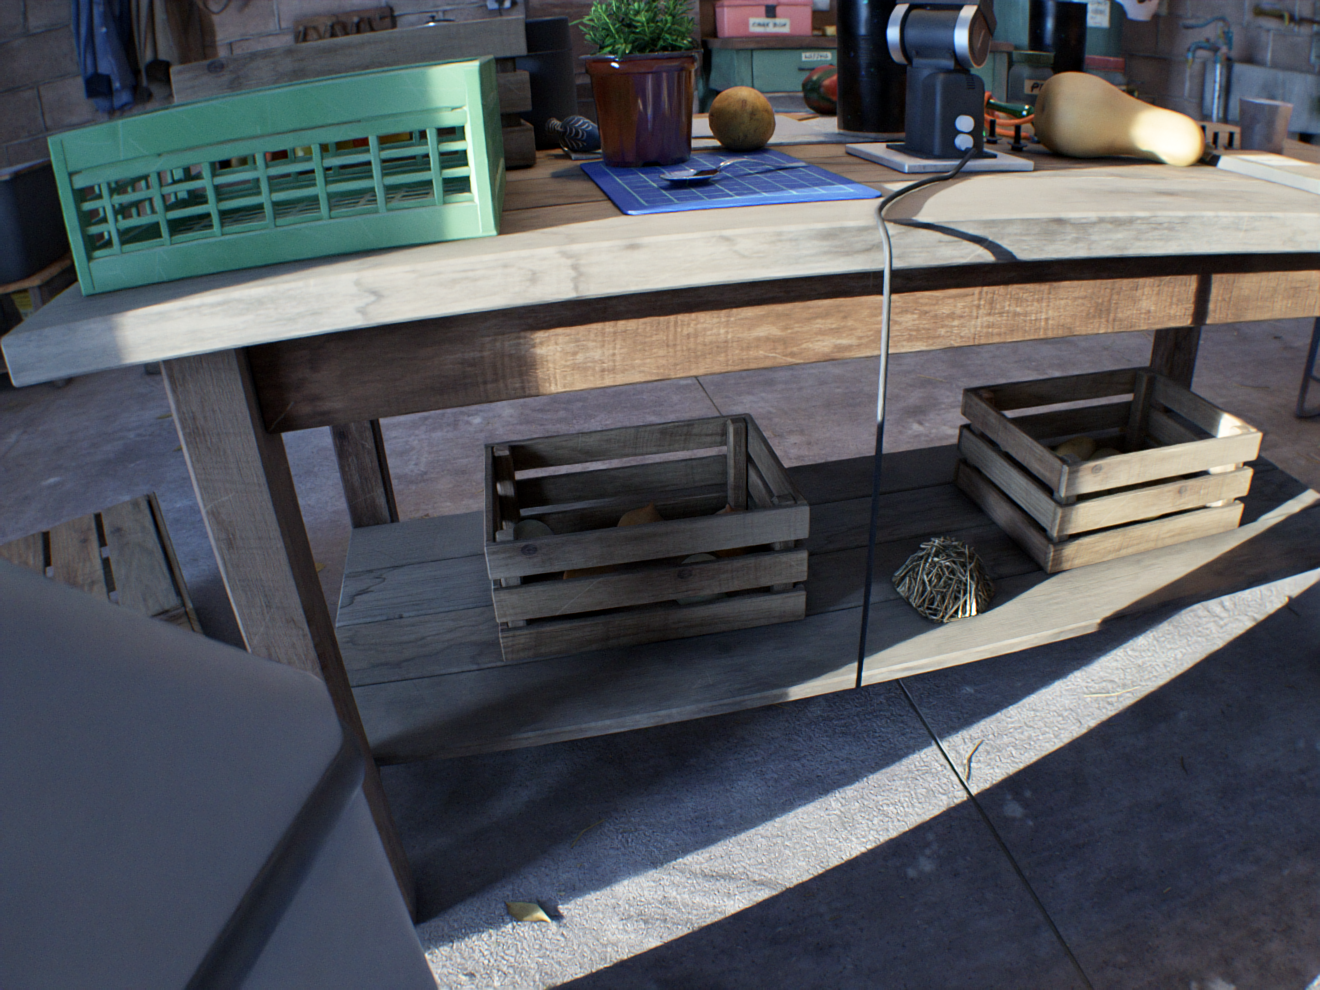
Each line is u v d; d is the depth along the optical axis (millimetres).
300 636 782
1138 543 1195
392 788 1205
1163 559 1191
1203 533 1222
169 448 2287
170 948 284
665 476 1314
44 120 2910
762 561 1082
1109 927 916
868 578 755
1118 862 996
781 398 2319
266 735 351
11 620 223
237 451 692
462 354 710
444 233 650
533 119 1079
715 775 1204
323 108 594
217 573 1720
